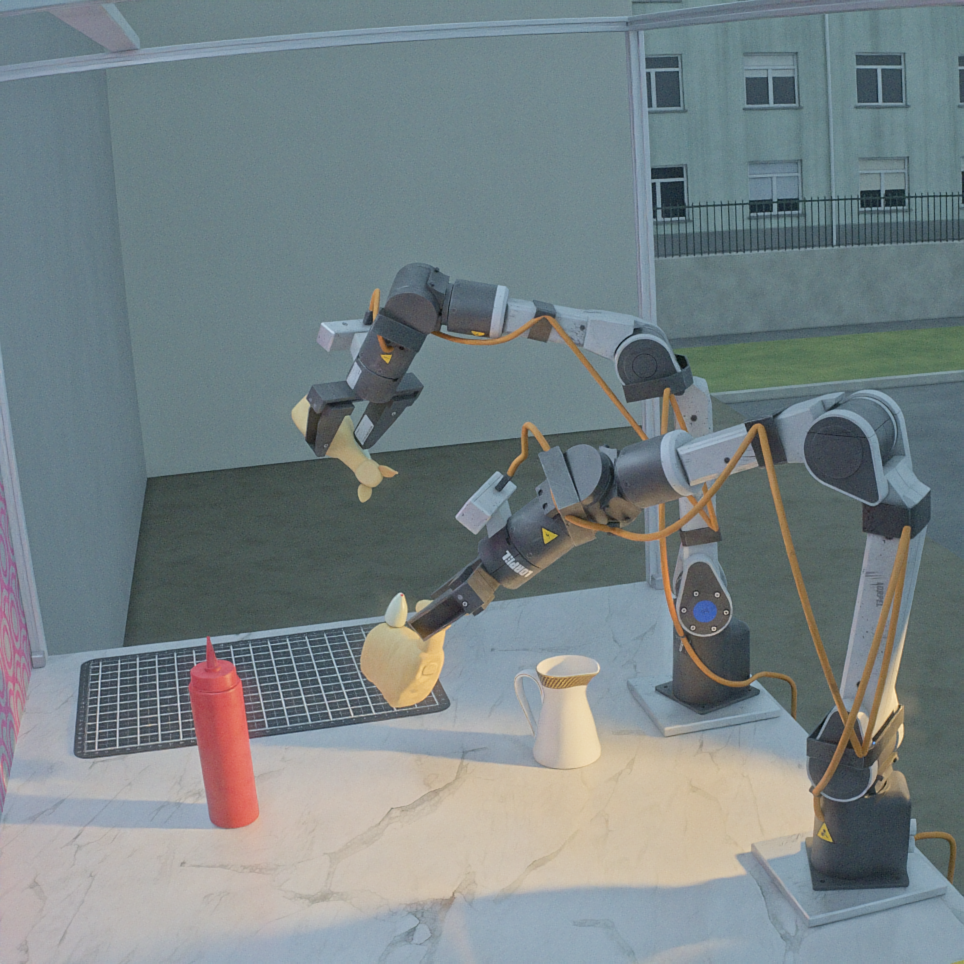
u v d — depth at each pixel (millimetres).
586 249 5421
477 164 5255
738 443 1168
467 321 1487
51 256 3038
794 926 1173
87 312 3721
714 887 1247
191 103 4999
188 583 4194
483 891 1270
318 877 1307
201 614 3942
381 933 1211
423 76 5125
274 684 1740
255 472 5336
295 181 5150
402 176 5217
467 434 5541
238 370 5308
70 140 3585
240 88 5016
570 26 1761
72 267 3442
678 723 1551
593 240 5416
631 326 1474
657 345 1460
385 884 1290
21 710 1684
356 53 5057
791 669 3349
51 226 3073
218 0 4909
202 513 4871
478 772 1497
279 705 1680
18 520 1787
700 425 1501
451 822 1397
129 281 5139
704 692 1582
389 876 1304
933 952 1110
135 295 5158
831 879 1213
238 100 5028
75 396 3280
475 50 5131
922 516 1109
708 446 1184
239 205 5137
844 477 1097
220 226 5146
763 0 1345
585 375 5562
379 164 5189
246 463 5413
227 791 1389
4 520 1749
